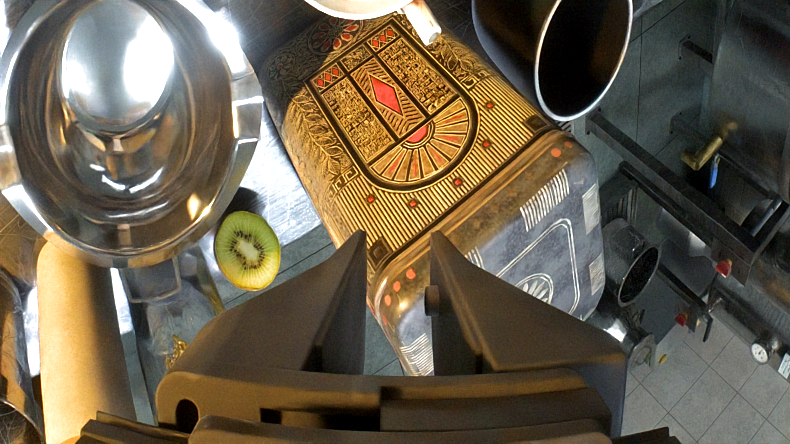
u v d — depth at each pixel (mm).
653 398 2359
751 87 1322
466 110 273
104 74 299
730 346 2448
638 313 2280
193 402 65
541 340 83
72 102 291
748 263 1460
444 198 240
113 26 295
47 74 273
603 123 1965
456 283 110
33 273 299
